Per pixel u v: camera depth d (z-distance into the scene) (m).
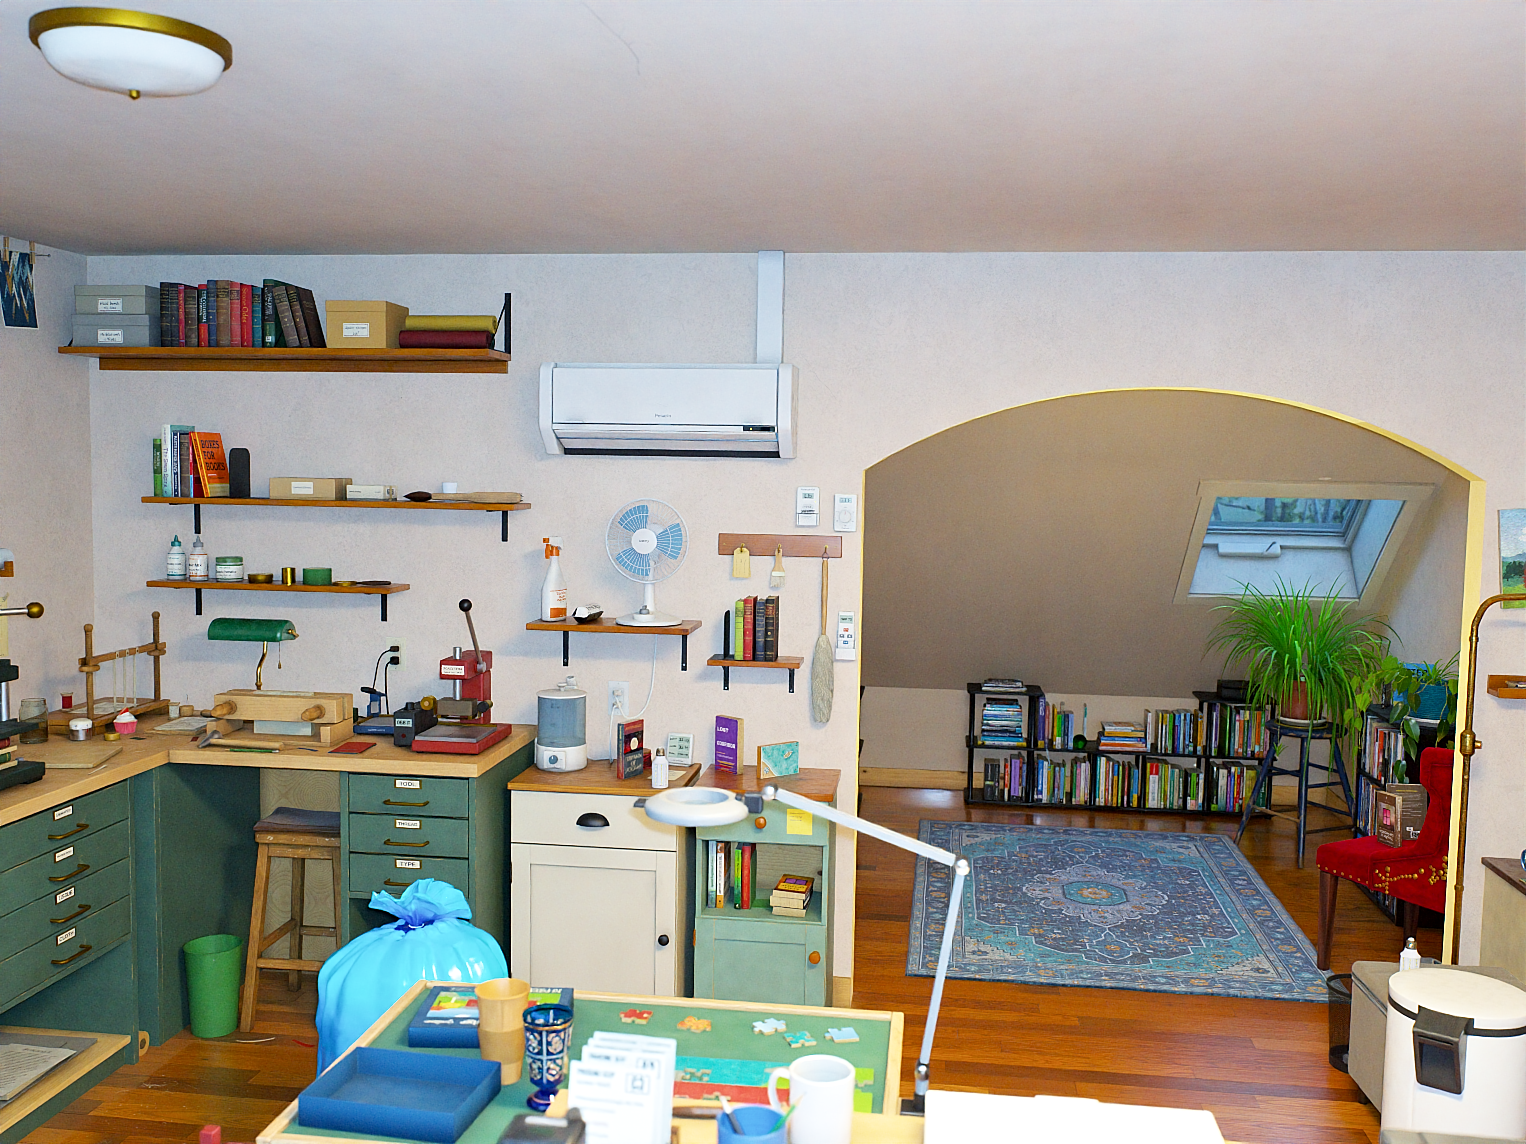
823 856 4.135
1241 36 2.107
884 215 3.662
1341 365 4.146
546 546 4.327
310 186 3.399
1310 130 2.677
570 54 2.260
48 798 3.536
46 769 3.800
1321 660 6.419
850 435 4.359
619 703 4.430
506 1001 2.209
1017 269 4.251
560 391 4.273
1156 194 3.323
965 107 2.551
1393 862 4.559
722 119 2.670
